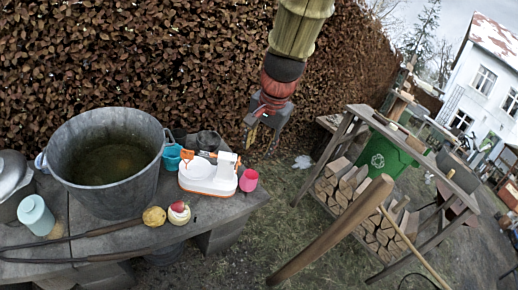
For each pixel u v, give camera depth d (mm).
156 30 697
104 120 572
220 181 680
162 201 587
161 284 688
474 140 2487
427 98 7475
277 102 389
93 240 375
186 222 544
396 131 905
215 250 891
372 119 912
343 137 1143
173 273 760
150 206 553
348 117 974
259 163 1728
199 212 604
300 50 270
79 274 352
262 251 1028
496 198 3296
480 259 1104
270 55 321
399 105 2658
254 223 1190
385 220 874
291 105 421
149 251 416
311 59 1522
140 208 507
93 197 345
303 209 1408
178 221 520
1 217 203
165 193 619
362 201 438
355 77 2204
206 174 673
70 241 339
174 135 801
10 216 234
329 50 1522
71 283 429
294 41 251
